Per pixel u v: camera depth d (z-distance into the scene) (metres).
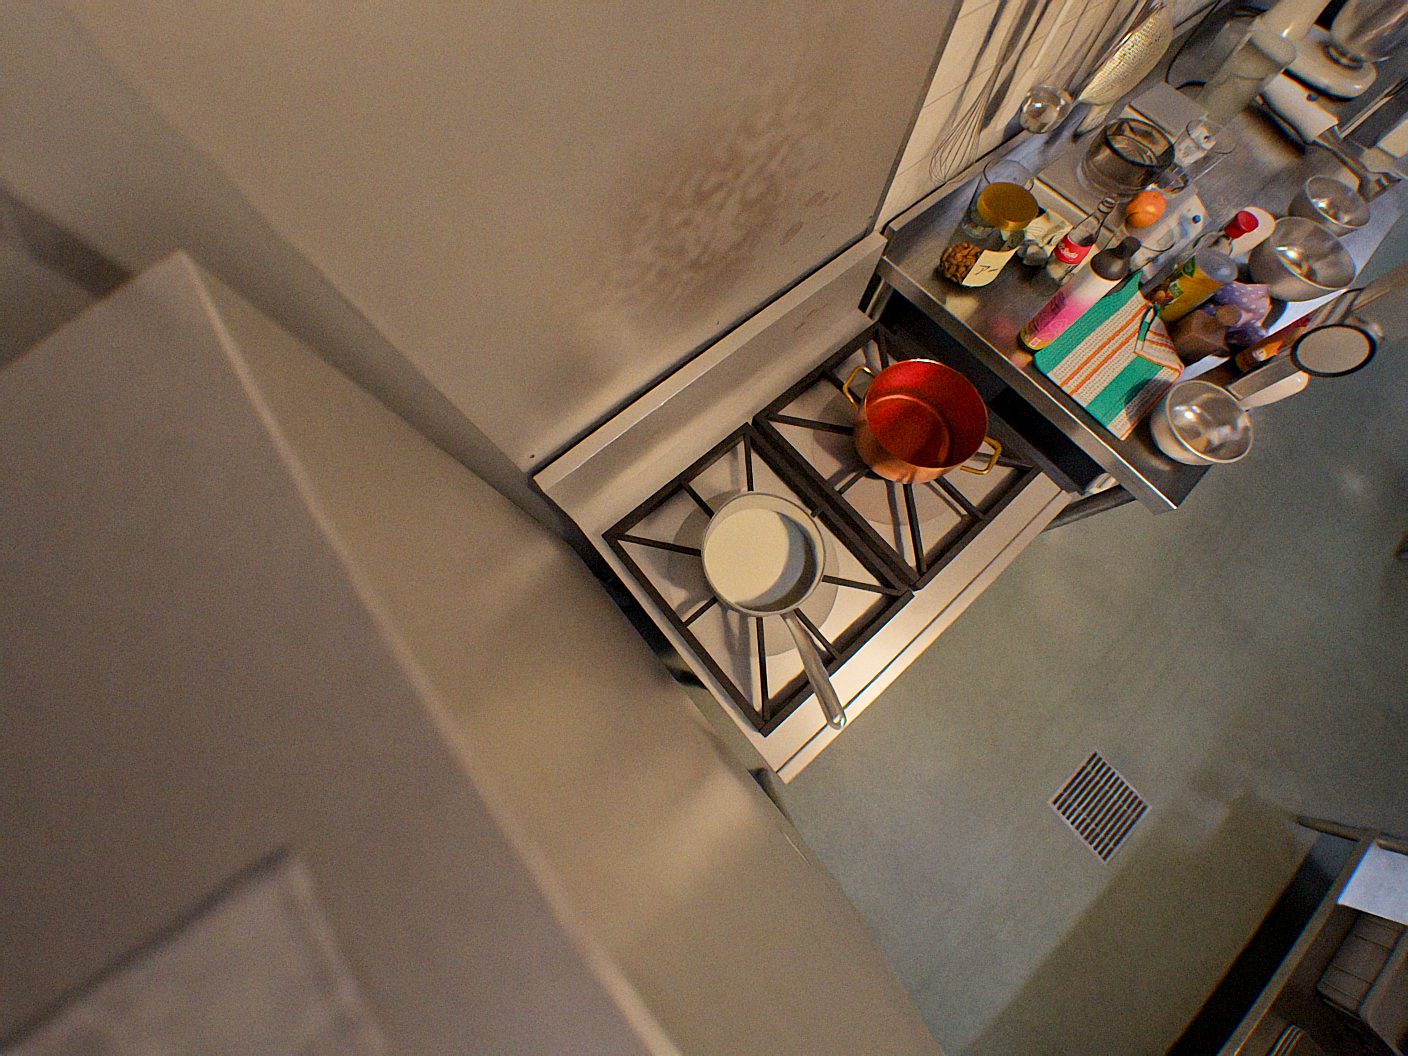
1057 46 0.690
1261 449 1.615
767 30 0.357
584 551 1.059
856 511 0.753
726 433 0.833
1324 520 1.531
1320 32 1.001
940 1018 1.153
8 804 0.132
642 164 0.382
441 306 0.360
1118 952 1.183
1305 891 1.203
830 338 0.889
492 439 0.531
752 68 0.377
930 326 0.988
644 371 0.640
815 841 1.289
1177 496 0.686
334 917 0.124
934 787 1.322
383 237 0.293
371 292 0.315
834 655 0.677
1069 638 1.436
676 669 1.433
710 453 0.786
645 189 0.405
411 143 0.263
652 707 0.445
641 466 0.794
